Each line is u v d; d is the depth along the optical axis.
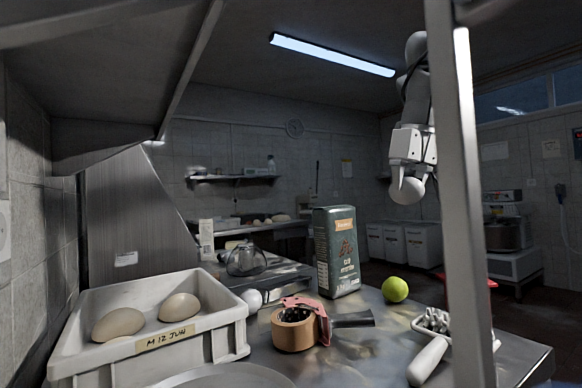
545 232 2.943
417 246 3.591
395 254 3.878
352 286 0.818
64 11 0.185
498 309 2.469
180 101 2.996
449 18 0.226
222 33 2.221
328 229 0.782
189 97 3.052
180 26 0.343
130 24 0.333
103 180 0.947
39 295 0.522
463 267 0.223
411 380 0.417
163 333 0.445
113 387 0.405
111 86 0.503
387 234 3.983
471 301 0.219
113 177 0.963
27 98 0.498
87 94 0.532
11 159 0.419
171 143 2.919
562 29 2.476
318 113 4.061
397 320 0.636
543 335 2.013
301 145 3.854
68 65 0.420
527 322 2.212
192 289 0.831
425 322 0.562
